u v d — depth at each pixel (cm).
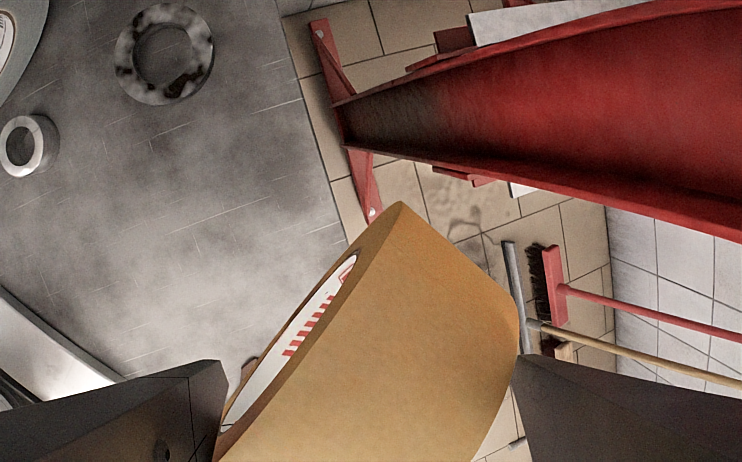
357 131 106.6
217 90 30.0
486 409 10.7
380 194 126.0
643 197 22.9
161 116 29.4
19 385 28.3
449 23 119.9
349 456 9.5
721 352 105.6
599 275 152.5
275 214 33.1
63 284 29.8
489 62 39.2
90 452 5.1
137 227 30.6
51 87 26.4
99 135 28.4
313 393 9.5
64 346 29.4
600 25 20.1
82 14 25.8
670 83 20.7
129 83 26.7
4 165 24.1
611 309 157.9
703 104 18.9
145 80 27.7
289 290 34.6
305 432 9.4
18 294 28.7
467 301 12.1
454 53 41.7
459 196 132.0
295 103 31.7
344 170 122.0
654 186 24.0
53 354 29.0
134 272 31.2
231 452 9.4
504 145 42.5
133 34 25.9
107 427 5.7
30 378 28.7
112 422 5.9
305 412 9.4
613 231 145.8
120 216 30.1
